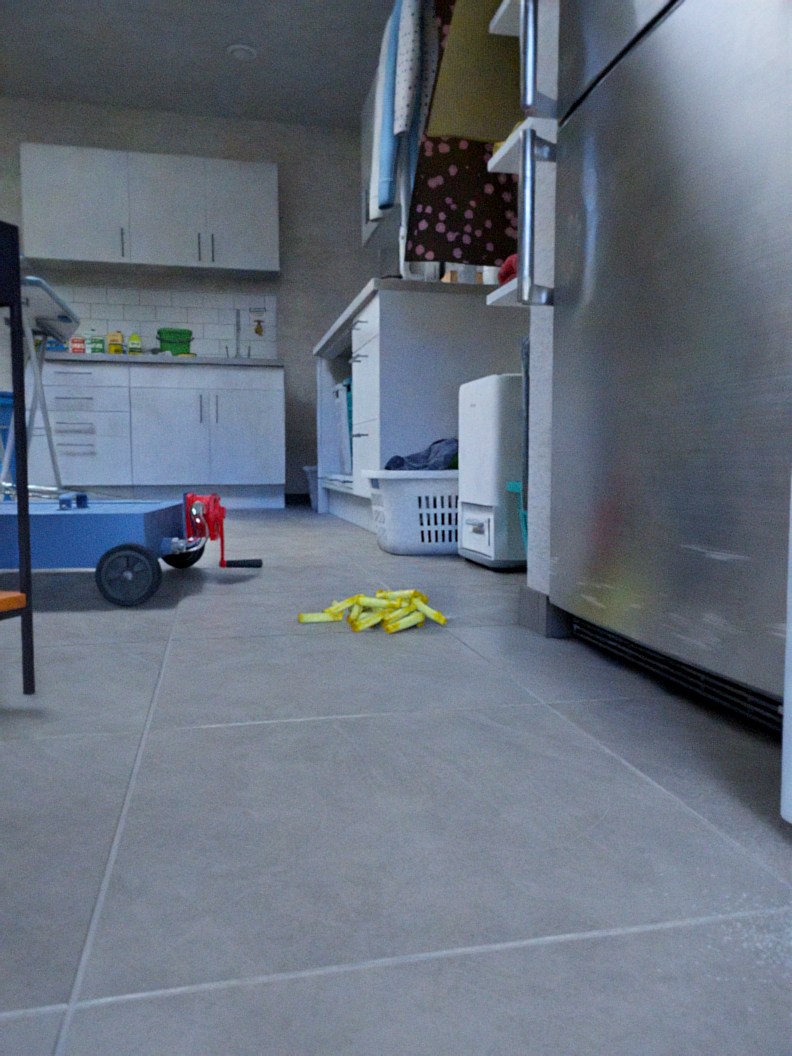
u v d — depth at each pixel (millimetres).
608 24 1061
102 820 662
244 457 5005
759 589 790
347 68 4726
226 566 2071
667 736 863
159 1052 405
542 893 550
